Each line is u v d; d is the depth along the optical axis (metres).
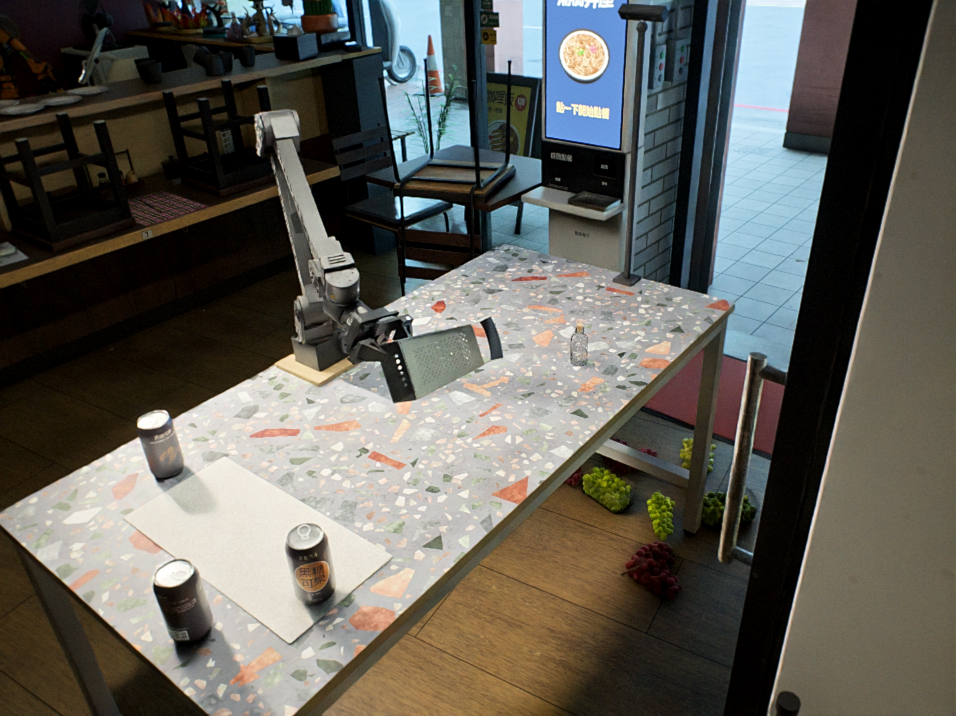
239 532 1.346
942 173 0.690
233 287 4.130
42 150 2.926
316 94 4.180
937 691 0.915
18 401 3.276
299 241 1.709
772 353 3.370
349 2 4.100
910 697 0.944
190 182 3.378
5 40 4.289
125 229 2.963
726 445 2.819
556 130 2.900
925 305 0.746
